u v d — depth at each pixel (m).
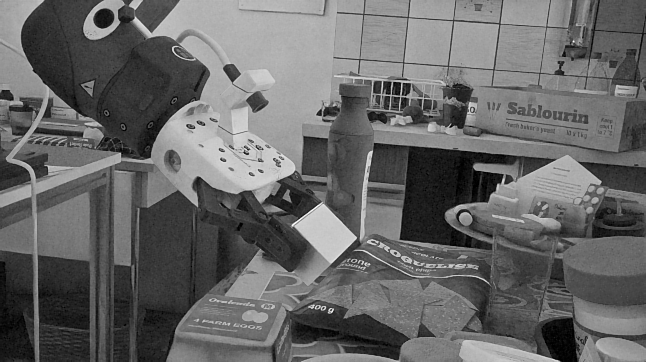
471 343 0.480
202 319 0.560
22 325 2.395
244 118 0.580
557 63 2.145
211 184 0.539
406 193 2.375
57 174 1.164
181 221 2.521
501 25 2.215
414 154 2.342
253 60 2.357
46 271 2.647
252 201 0.541
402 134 1.736
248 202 0.537
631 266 0.546
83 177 1.280
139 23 0.588
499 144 1.705
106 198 1.393
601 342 0.531
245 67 2.366
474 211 0.984
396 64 2.289
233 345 0.531
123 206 1.795
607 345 0.526
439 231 2.386
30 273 2.659
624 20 2.157
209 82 2.396
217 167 0.536
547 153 1.693
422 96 2.105
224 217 0.517
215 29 2.353
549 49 2.208
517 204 1.038
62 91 0.599
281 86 2.361
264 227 0.530
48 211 1.830
